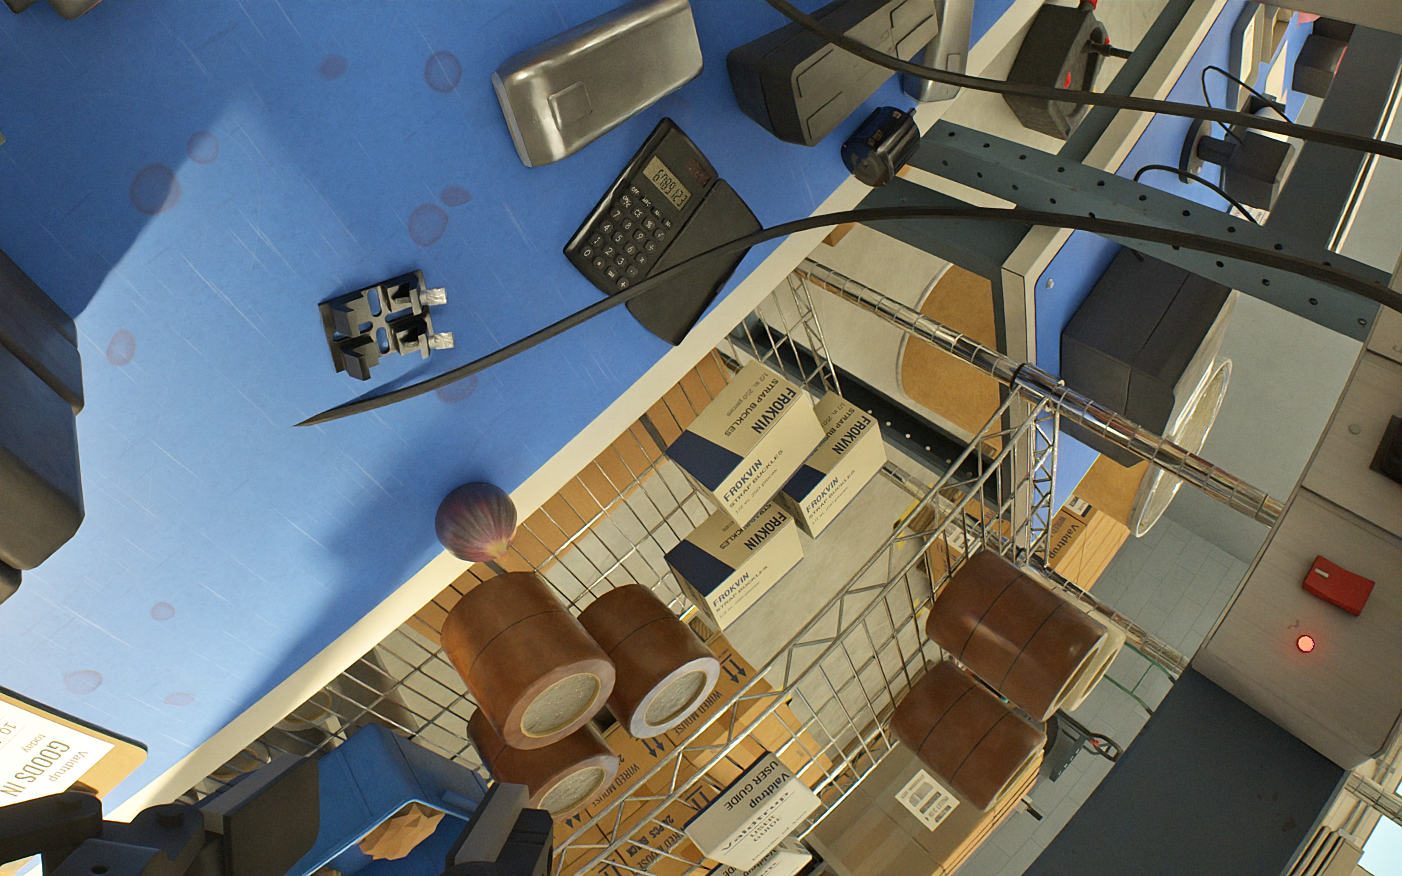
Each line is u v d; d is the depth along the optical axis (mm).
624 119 456
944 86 606
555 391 540
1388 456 247
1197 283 853
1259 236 621
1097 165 856
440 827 991
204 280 396
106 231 363
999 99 2312
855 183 632
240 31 365
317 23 382
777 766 604
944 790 3428
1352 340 3096
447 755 2069
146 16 341
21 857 99
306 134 398
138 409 400
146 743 473
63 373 302
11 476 216
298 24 377
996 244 893
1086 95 375
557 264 504
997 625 639
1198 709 266
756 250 593
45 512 224
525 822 133
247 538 459
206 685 481
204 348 408
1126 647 4890
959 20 587
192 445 422
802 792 616
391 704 1081
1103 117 946
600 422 575
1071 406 646
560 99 428
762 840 622
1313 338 3328
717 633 2340
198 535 442
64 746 437
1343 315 548
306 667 521
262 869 127
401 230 443
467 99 436
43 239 349
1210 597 4764
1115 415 615
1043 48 2219
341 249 429
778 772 600
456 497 507
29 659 410
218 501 442
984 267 900
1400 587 220
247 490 449
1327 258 564
